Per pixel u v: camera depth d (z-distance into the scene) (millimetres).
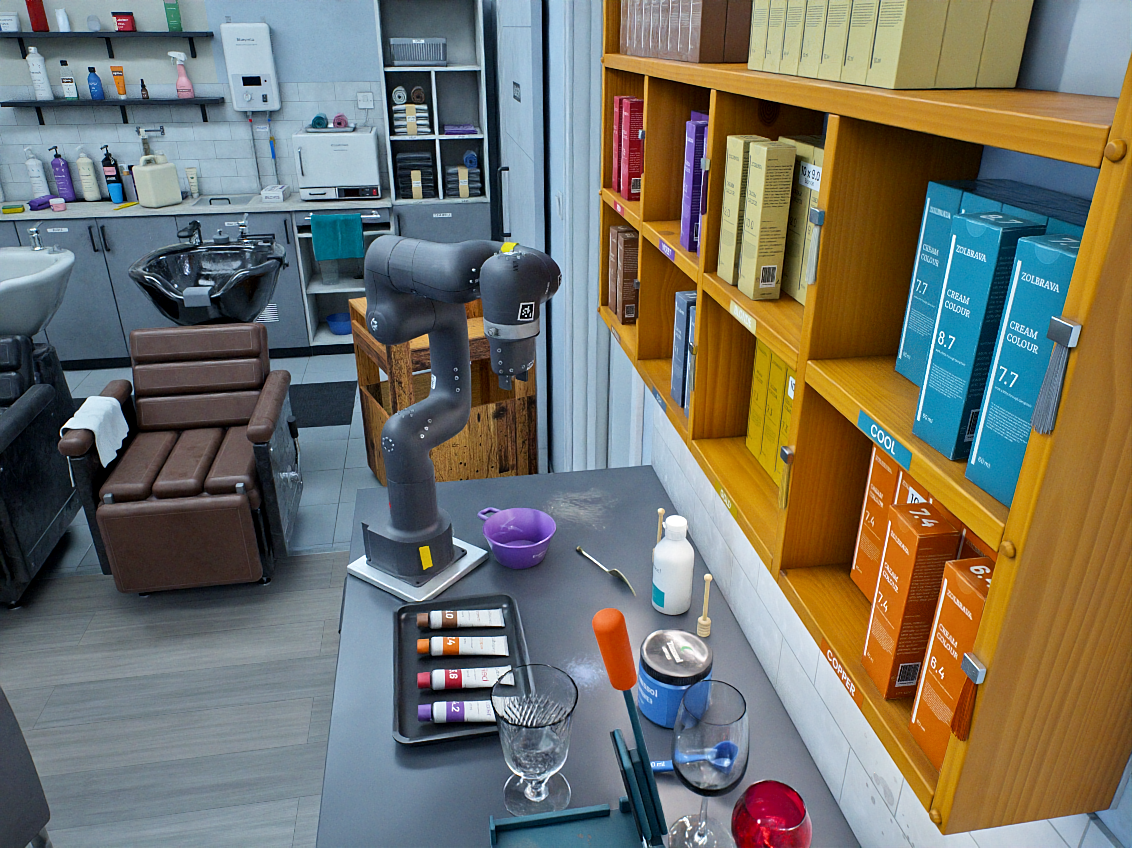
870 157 660
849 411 659
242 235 3293
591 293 2693
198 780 2195
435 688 1188
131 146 4694
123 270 4579
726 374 1050
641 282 1286
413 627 1325
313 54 4656
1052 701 532
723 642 1297
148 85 4581
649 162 1210
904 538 616
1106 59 548
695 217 1058
